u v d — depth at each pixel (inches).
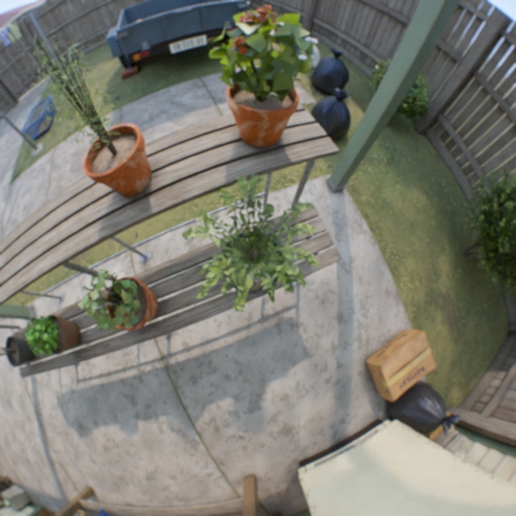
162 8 64.34
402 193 55.09
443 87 43.52
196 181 20.07
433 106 50.46
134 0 71.08
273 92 13.41
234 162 20.70
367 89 69.86
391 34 46.91
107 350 27.06
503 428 15.16
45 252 18.34
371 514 12.41
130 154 14.56
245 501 26.19
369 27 53.02
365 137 34.38
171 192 19.76
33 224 19.02
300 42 9.70
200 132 21.86
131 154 14.57
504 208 29.25
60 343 23.03
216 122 22.30
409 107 49.21
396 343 40.22
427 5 7.71
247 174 20.31
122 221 18.96
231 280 17.89
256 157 20.89
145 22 39.81
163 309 29.05
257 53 10.64
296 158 20.96
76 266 21.21
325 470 27.24
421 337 37.33
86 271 23.21
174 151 21.13
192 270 30.58
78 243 18.34
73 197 20.10
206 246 31.52
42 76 83.15
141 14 62.46
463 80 32.55
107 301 23.85
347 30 64.36
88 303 19.95
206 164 20.62
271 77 12.05
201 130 21.95
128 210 19.27
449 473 10.99
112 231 18.69
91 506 21.16
